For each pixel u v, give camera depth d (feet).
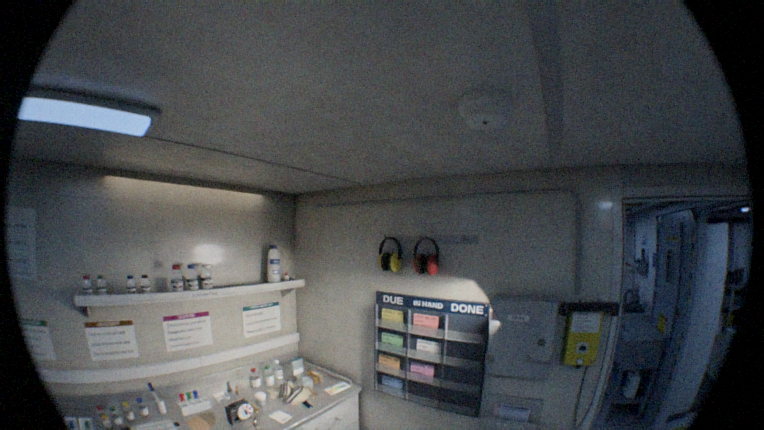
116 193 3.146
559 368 3.147
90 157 2.388
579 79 1.303
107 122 1.378
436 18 1.022
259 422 3.444
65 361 1.915
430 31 1.118
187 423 2.897
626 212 9.481
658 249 6.456
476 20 1.002
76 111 1.083
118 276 3.115
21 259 1.483
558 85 1.408
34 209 1.798
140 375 3.040
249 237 5.325
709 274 3.660
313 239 5.973
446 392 4.062
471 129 2.351
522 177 3.702
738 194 1.475
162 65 1.146
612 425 4.900
